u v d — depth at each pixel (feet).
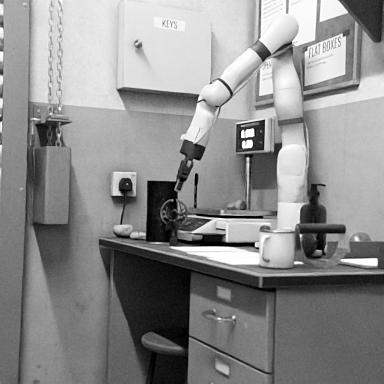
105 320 7.999
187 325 8.232
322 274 4.782
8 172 7.300
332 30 7.251
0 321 7.276
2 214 7.276
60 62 7.169
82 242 7.877
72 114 7.823
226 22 8.666
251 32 8.821
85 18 7.889
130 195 8.005
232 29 8.703
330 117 7.282
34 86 7.643
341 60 7.087
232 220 7.227
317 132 7.485
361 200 6.780
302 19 7.765
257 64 7.176
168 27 8.059
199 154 7.070
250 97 8.820
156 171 8.264
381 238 6.504
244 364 4.907
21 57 7.358
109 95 8.009
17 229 7.341
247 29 8.796
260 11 8.628
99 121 7.958
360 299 4.959
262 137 7.885
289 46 7.248
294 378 4.720
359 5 6.497
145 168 8.203
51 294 7.730
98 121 7.953
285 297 4.690
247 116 8.802
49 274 7.719
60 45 7.167
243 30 8.771
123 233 7.724
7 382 7.314
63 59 7.780
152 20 7.975
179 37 8.121
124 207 7.929
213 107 7.250
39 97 7.666
